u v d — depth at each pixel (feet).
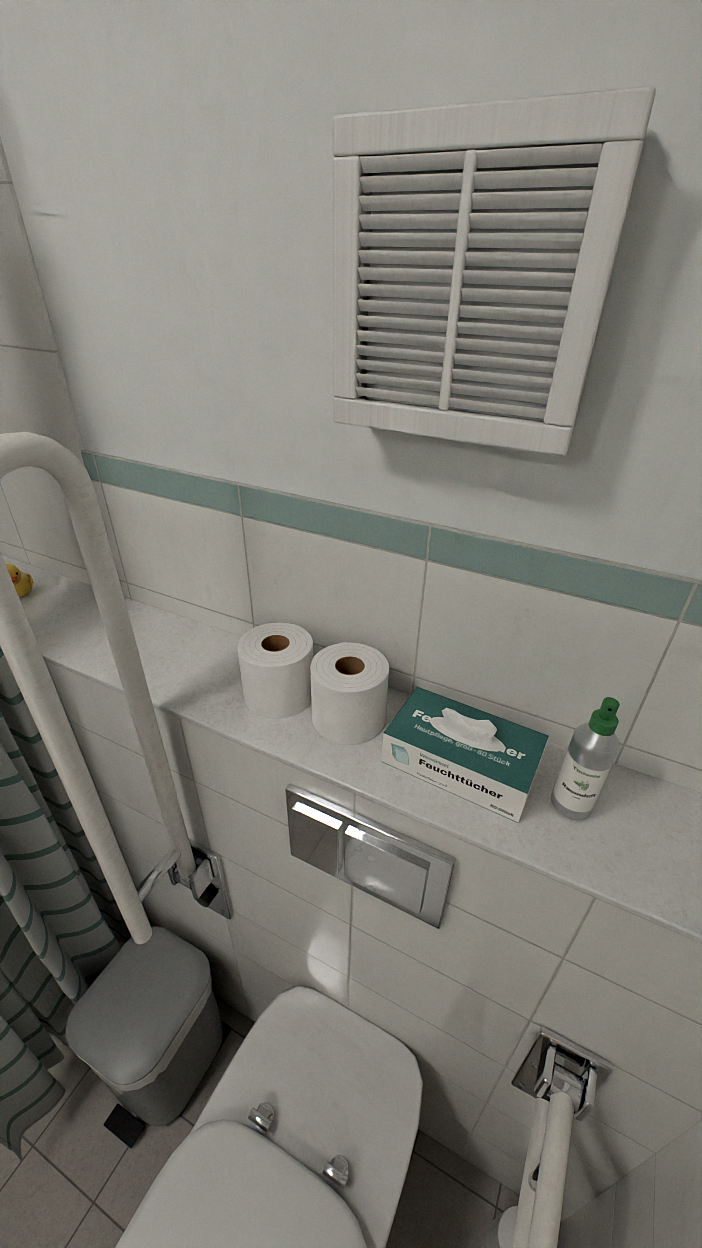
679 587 1.881
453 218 1.467
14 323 2.695
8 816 3.060
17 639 1.786
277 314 2.074
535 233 1.399
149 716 2.490
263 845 2.933
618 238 1.329
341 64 1.594
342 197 1.555
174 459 2.704
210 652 3.008
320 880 2.836
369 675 2.358
